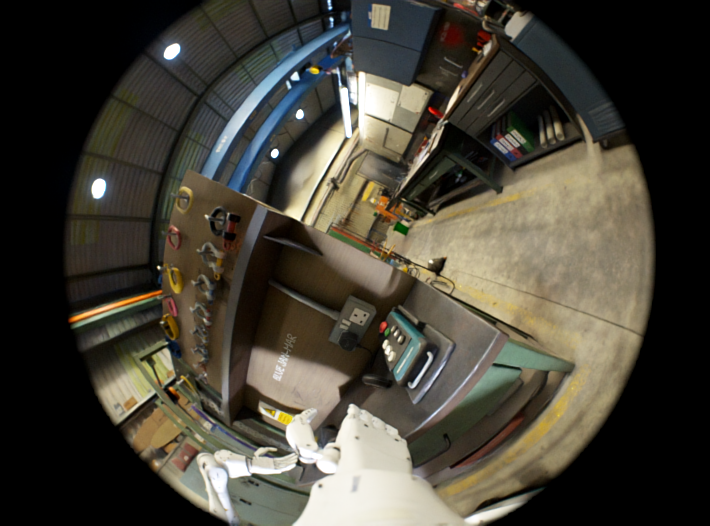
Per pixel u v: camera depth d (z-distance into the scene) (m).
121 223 1.204
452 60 0.653
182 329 0.510
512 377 0.169
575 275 0.370
